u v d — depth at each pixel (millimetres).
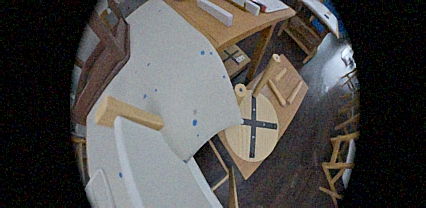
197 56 242
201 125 260
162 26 319
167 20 332
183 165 222
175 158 204
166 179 129
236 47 1127
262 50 690
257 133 451
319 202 578
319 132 844
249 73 1009
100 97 240
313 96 995
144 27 343
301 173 739
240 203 724
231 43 283
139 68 255
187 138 231
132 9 941
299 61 1183
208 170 831
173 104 213
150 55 268
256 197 729
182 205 122
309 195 642
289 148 837
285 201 676
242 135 453
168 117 207
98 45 282
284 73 579
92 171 152
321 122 878
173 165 177
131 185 67
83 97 176
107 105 75
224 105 263
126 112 106
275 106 512
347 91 996
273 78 568
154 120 172
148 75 241
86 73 266
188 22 310
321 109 931
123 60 254
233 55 1085
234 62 1053
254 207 700
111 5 223
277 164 803
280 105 512
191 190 181
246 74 1109
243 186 772
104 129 198
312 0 737
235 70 1019
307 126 884
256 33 1356
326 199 561
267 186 750
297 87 512
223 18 279
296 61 1180
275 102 519
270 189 738
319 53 1285
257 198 725
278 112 501
